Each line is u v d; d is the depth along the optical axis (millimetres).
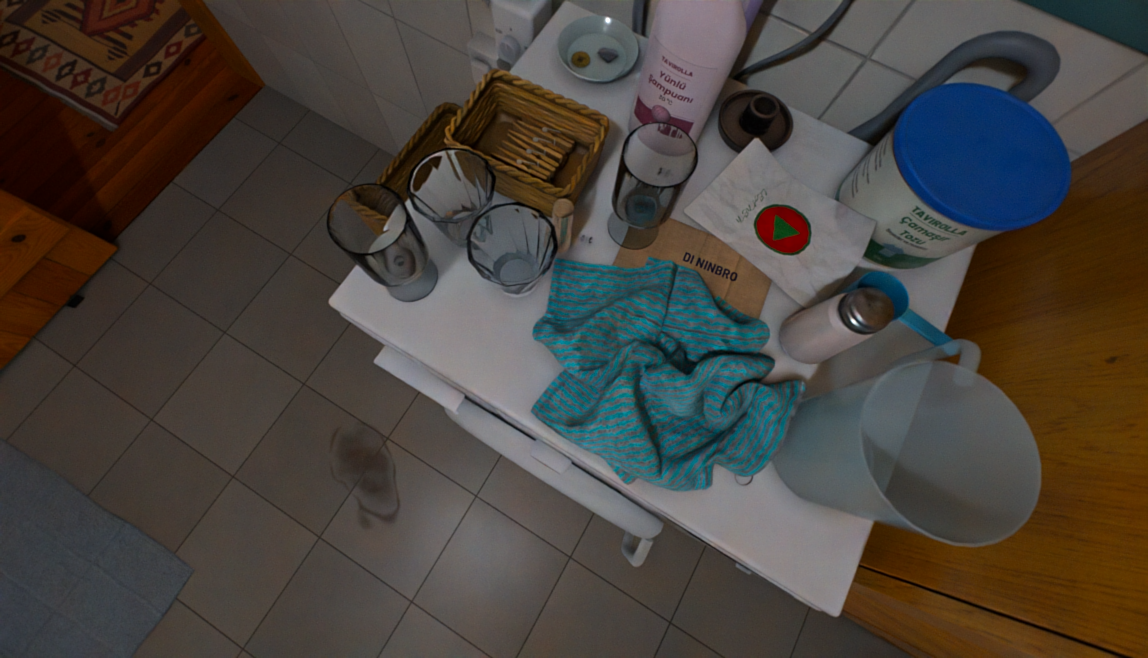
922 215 418
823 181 537
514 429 620
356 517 1211
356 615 1149
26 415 1267
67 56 1598
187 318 1352
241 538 1192
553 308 479
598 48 581
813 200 523
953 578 370
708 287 492
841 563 424
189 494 1219
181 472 1234
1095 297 388
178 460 1242
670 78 436
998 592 333
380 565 1181
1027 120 421
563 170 528
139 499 1213
